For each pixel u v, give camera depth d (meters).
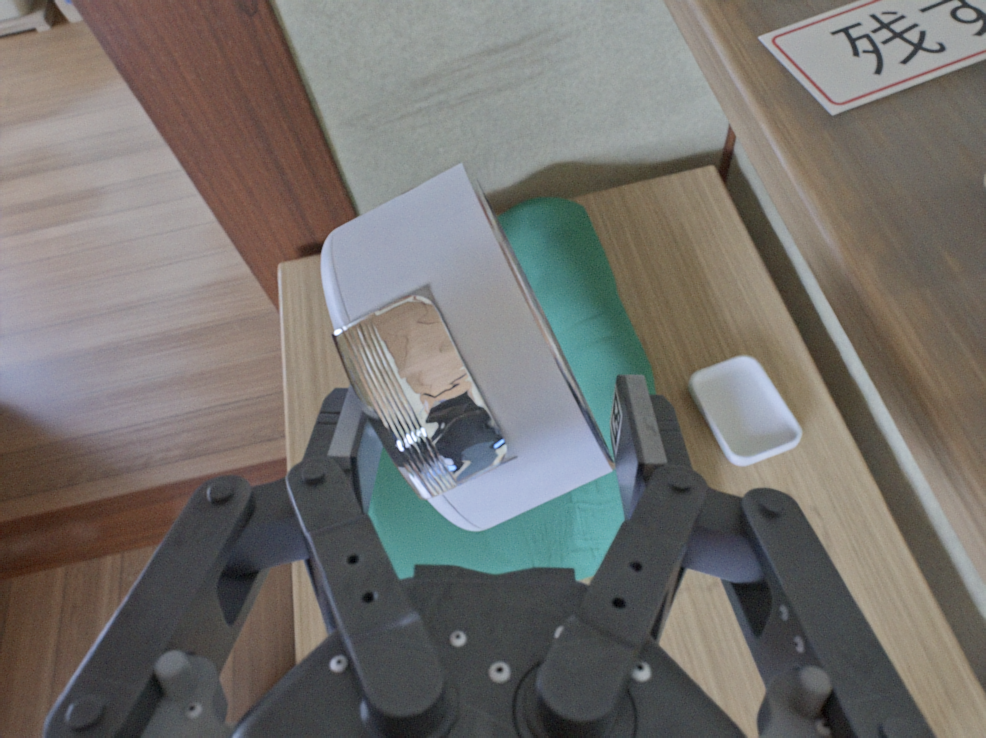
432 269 0.168
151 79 0.545
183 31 0.519
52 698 1.206
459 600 0.129
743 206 0.739
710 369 0.580
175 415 1.462
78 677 0.115
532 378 0.165
